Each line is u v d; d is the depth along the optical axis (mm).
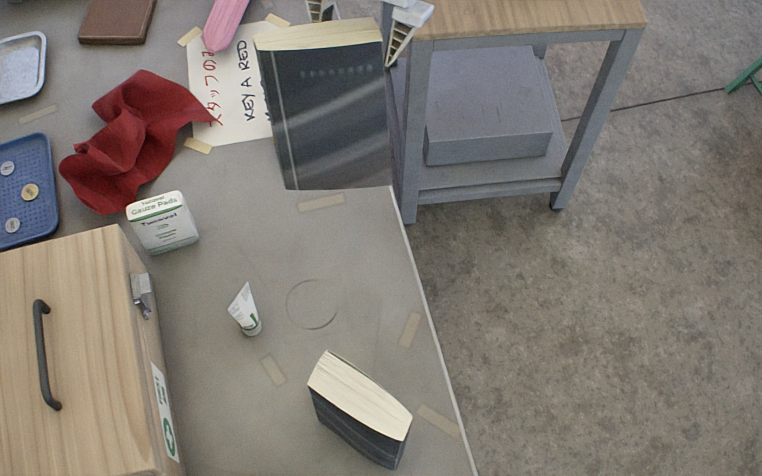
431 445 936
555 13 1231
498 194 1735
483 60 1723
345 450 932
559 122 1795
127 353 816
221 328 993
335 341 989
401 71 1830
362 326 997
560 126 1790
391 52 711
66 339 821
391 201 1071
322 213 1062
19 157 1090
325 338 990
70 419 784
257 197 1071
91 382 802
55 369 806
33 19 1206
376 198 1072
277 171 1088
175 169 1088
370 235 1050
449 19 1221
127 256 892
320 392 785
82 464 765
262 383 965
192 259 1032
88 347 818
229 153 1099
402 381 969
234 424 943
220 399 955
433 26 1215
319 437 938
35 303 800
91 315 833
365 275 1026
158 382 895
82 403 792
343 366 797
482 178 1715
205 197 1070
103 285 848
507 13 1229
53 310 834
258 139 1109
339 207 1066
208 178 1082
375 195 1074
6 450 767
